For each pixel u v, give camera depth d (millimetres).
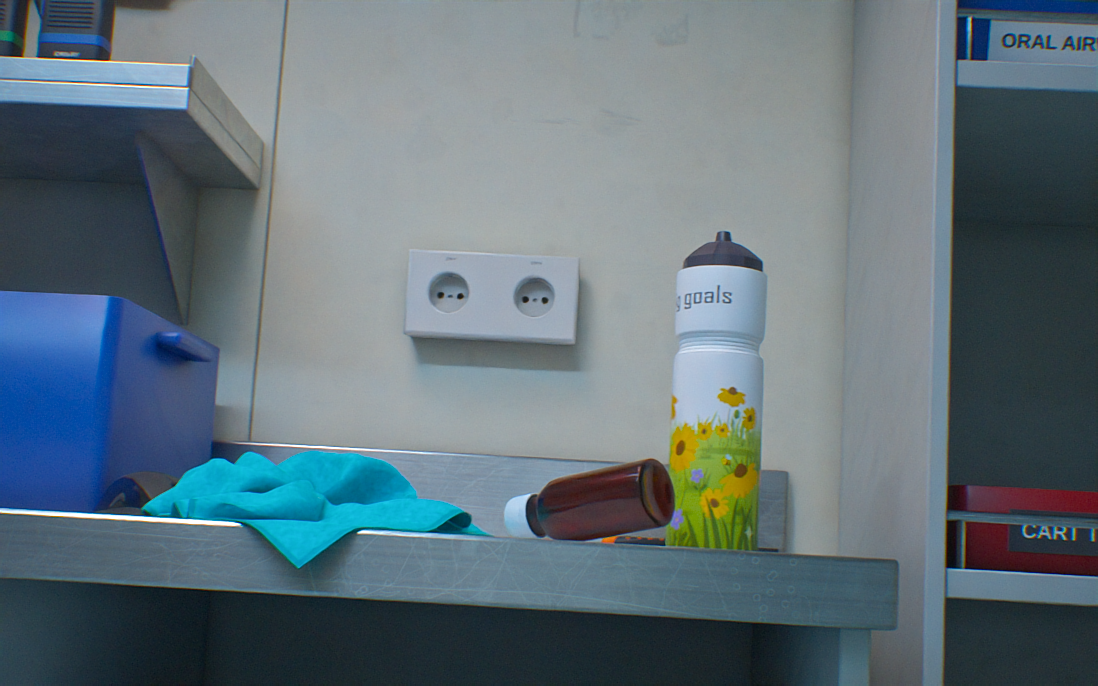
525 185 1541
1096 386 1481
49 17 1422
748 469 1037
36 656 1036
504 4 1570
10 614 987
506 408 1508
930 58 1134
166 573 897
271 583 894
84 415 1171
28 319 1186
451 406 1510
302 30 1574
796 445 1492
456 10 1571
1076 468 1470
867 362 1352
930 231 1100
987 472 1473
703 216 1529
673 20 1561
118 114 1307
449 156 1548
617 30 1561
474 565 891
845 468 1450
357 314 1528
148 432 1260
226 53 1573
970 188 1384
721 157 1537
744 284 1054
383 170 1549
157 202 1412
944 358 1079
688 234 1527
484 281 1487
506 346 1517
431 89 1559
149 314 1250
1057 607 1452
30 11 1588
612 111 1549
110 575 898
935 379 1077
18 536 904
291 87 1565
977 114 1172
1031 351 1489
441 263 1491
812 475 1487
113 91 1289
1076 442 1474
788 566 884
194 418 1380
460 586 890
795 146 1536
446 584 890
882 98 1344
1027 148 1252
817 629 1005
